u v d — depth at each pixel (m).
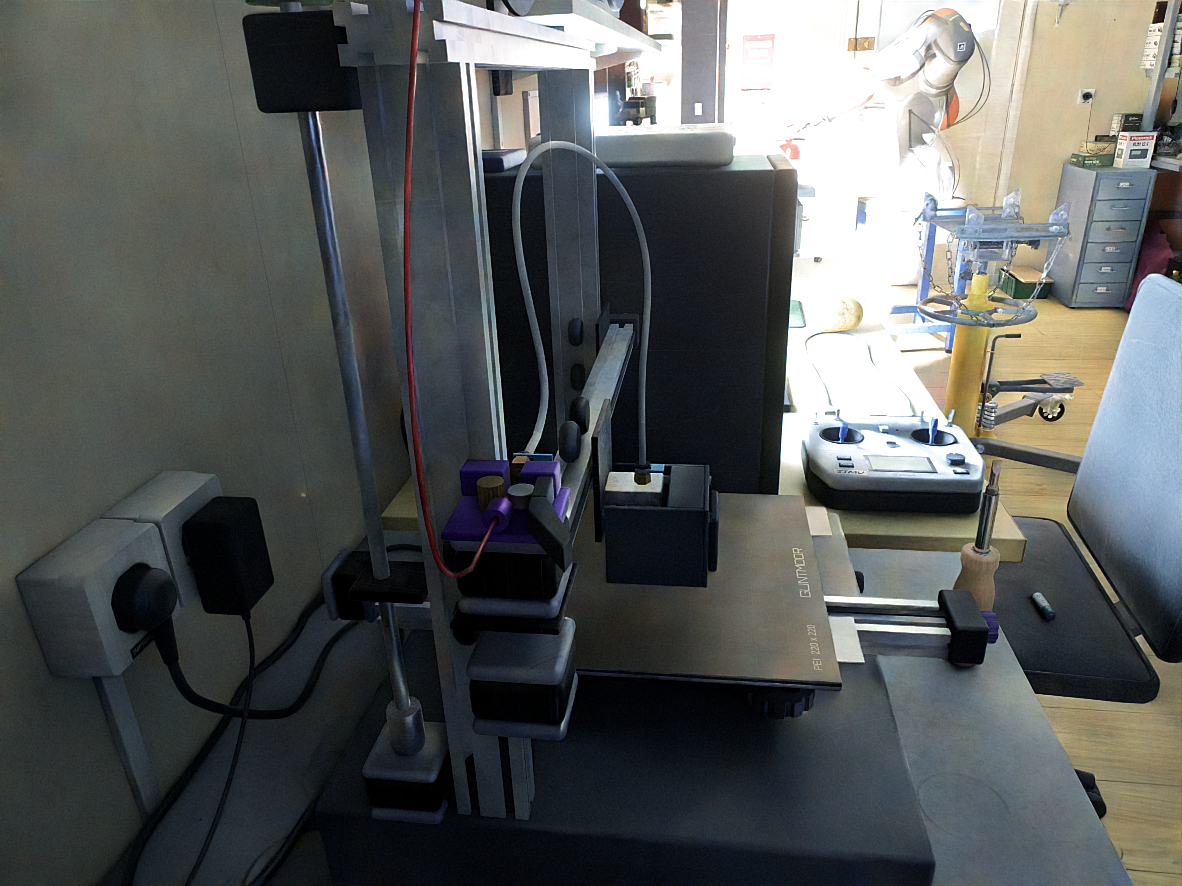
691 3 2.018
